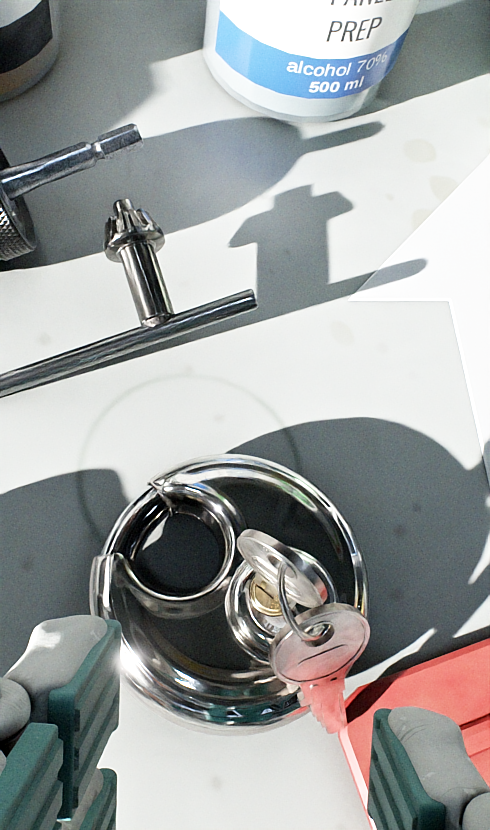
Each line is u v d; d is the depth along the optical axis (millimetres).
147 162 260
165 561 205
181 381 228
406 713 123
